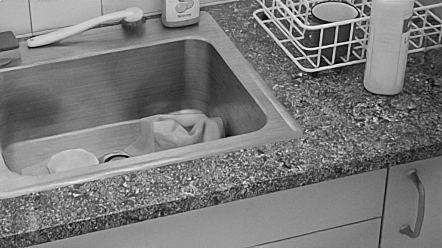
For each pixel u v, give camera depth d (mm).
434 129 1650
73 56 1904
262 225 1646
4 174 1577
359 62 1810
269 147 1621
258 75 1815
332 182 1645
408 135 1637
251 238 1653
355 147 1613
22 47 1942
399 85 1735
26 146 1935
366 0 2013
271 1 2084
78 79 1924
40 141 1949
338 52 1815
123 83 1957
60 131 1961
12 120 1919
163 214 1516
